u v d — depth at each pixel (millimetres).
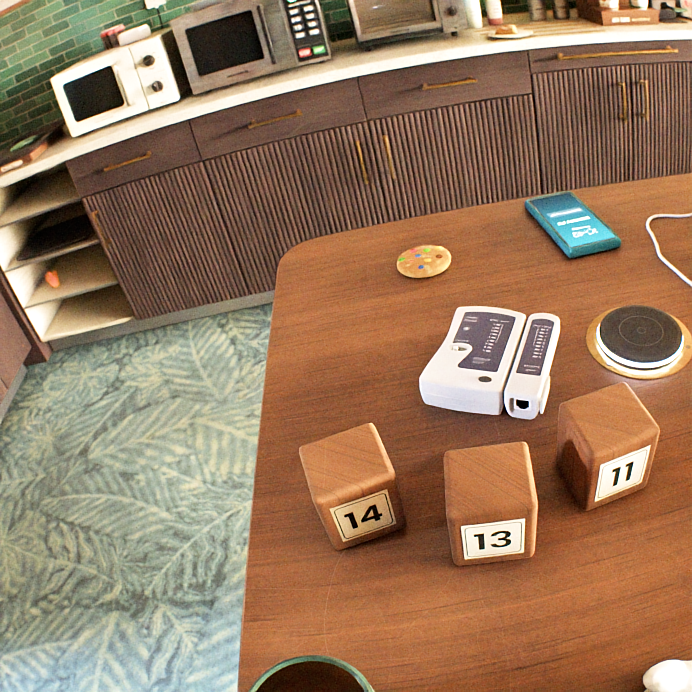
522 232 762
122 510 1723
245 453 1819
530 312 627
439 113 1929
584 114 1918
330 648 380
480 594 389
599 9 1784
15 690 1225
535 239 742
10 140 2454
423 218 850
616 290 622
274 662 379
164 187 2064
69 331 2469
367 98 1894
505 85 1862
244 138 1967
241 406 2001
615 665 315
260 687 278
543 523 423
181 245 2213
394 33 1870
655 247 670
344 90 1875
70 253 2725
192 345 2362
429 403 552
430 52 1757
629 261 659
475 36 1872
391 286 727
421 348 622
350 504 415
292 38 1838
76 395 2272
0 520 1775
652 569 362
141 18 2173
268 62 1888
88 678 1252
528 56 1797
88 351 2522
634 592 353
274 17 1789
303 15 1788
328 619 400
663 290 602
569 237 704
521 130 1964
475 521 372
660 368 512
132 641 1336
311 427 566
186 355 2316
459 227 807
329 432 555
